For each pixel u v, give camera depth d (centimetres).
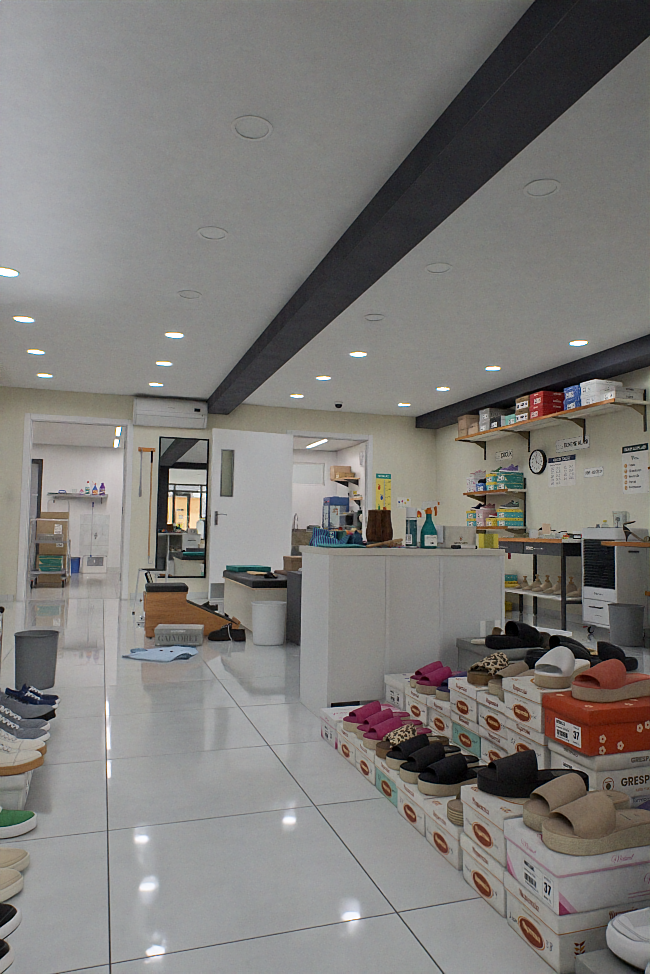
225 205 329.7
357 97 246.3
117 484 1320.0
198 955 131.7
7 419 760.2
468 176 271.2
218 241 370.9
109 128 267.6
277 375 688.3
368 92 243.4
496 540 327.2
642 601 547.3
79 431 1109.0
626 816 137.2
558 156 282.6
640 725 167.9
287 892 155.2
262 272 414.5
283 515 845.3
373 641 300.0
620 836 132.2
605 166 289.7
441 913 147.6
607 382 586.3
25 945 134.0
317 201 324.3
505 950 134.8
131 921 142.8
